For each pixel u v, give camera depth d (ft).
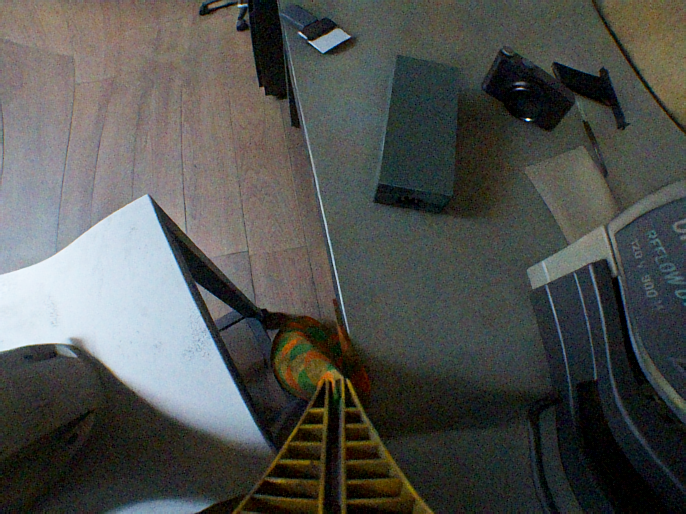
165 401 0.967
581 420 0.893
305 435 0.524
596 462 0.853
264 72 4.064
